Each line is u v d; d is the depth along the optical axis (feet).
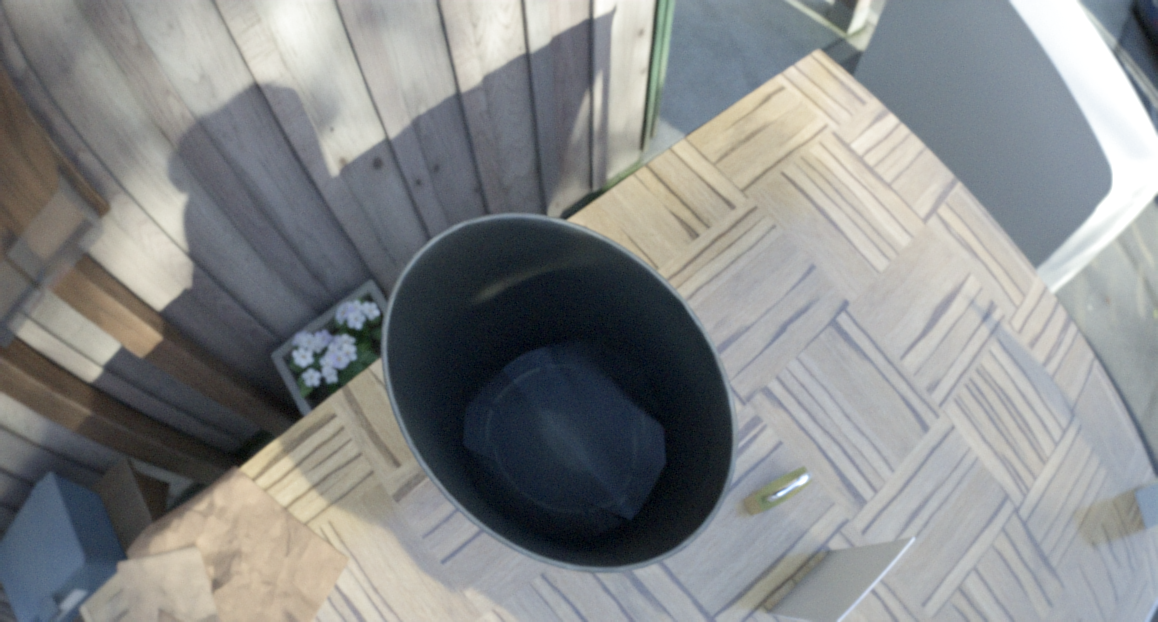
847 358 2.437
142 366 3.371
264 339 4.091
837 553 2.047
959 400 2.354
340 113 3.161
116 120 2.121
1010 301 2.515
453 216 4.672
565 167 5.181
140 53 1.947
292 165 3.197
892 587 2.084
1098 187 2.953
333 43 2.762
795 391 2.393
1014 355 2.417
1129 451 2.184
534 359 2.147
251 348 4.133
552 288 1.836
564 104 4.477
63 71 1.690
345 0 2.553
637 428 1.999
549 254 1.686
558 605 2.115
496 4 3.275
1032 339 2.442
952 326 2.477
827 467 2.279
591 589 2.136
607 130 5.047
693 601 2.110
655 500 1.871
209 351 3.805
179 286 3.185
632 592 2.129
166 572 2.086
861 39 6.786
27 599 2.270
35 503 2.577
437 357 1.771
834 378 2.408
